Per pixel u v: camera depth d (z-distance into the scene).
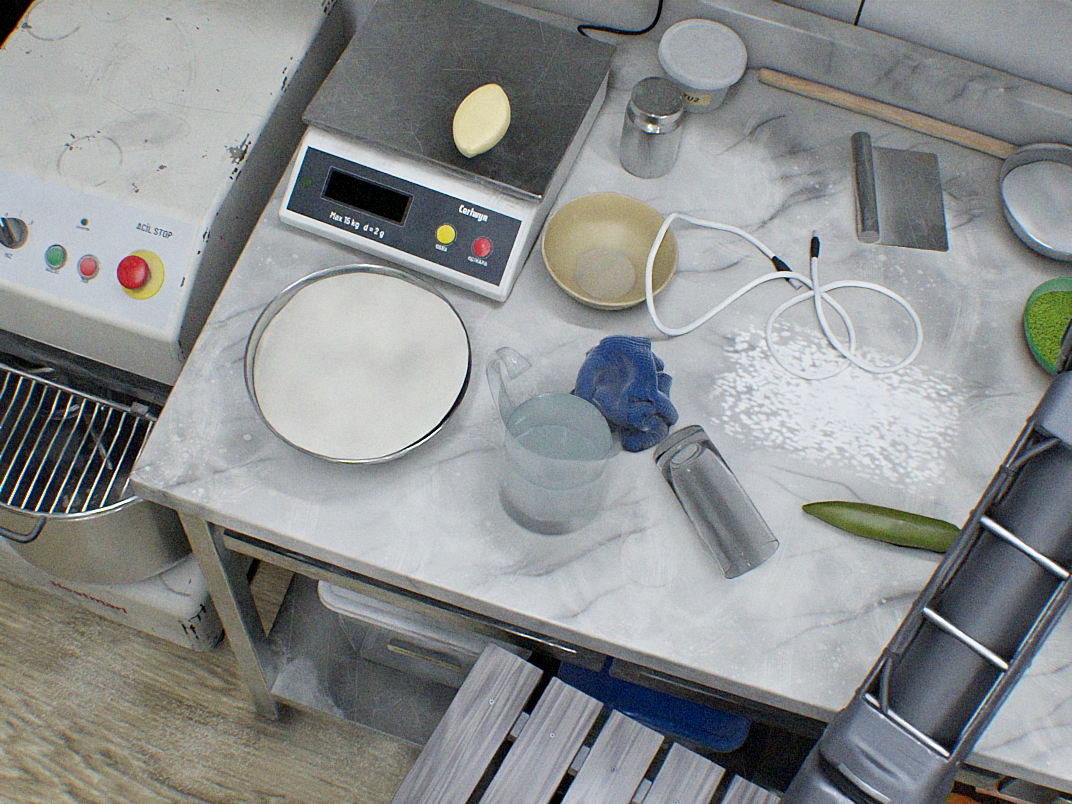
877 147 1.699
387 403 1.396
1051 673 1.373
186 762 2.182
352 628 1.954
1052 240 1.603
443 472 1.456
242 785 2.169
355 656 2.110
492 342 1.536
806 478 1.472
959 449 1.497
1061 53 1.606
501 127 1.501
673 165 1.669
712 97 1.681
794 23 1.675
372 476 1.450
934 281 1.605
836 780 1.017
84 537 1.831
